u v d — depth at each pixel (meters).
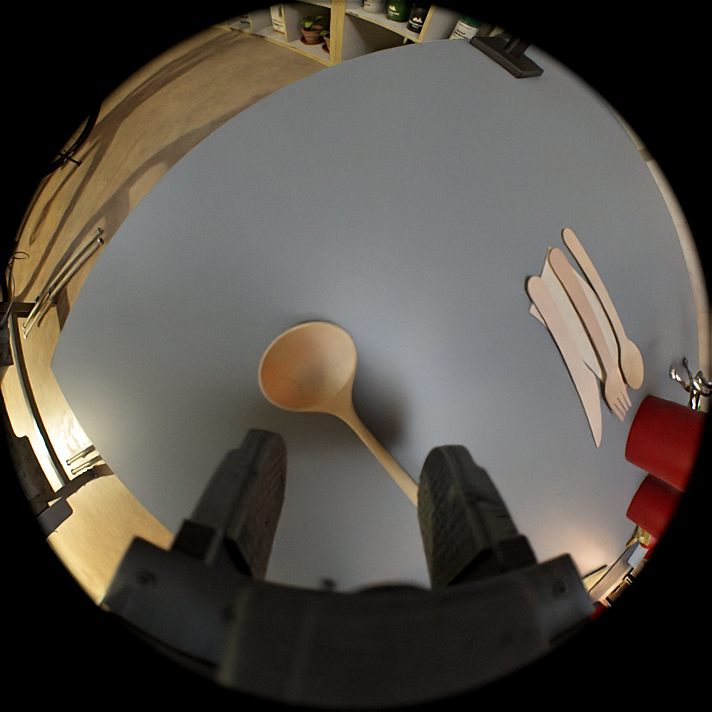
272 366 0.111
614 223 0.128
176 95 0.625
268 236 0.115
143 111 0.611
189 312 0.116
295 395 0.120
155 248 0.110
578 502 0.158
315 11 0.422
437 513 0.075
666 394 0.162
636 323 0.141
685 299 0.153
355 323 0.123
